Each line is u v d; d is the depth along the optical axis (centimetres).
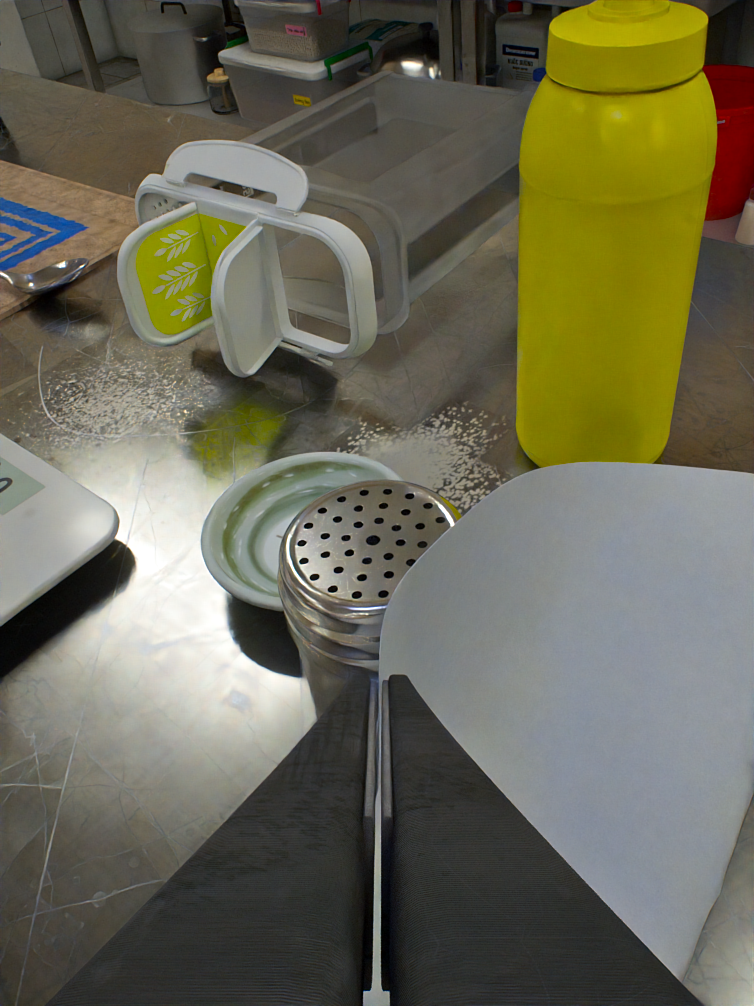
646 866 25.7
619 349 36.0
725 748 27.3
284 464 41.4
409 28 270.0
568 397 38.3
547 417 39.8
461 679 27.3
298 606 26.4
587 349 36.3
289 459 41.5
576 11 32.1
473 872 8.5
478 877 8.4
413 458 44.3
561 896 8.1
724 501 30.5
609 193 31.7
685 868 25.7
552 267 34.8
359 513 28.2
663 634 29.2
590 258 33.6
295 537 27.7
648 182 31.3
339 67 244.0
